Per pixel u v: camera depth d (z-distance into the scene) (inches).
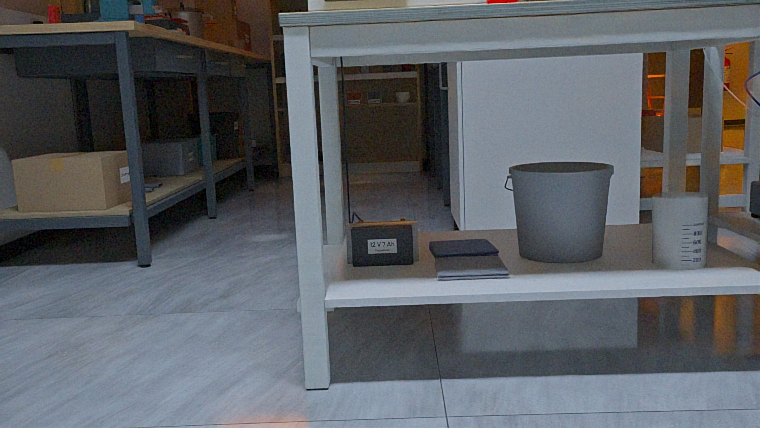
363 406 58.13
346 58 81.77
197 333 77.82
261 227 138.09
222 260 111.78
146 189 128.02
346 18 56.11
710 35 56.38
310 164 58.28
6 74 121.74
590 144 105.17
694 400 56.96
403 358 68.05
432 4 61.91
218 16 207.97
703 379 60.81
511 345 70.28
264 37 225.92
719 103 80.14
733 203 128.75
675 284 60.42
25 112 127.31
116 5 105.99
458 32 56.63
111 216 108.32
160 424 56.60
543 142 105.23
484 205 106.94
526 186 68.86
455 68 106.04
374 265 70.77
